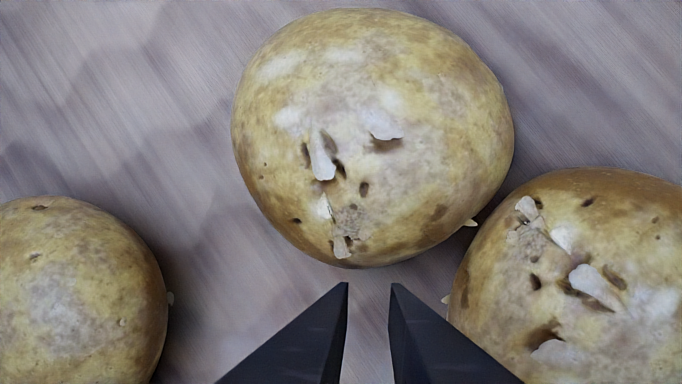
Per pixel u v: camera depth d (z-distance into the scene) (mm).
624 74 203
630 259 148
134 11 257
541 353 153
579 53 207
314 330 100
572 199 161
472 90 172
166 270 248
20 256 199
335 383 108
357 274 226
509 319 158
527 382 156
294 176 174
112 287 200
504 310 159
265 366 89
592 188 162
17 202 217
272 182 179
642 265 147
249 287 238
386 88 167
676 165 198
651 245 148
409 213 172
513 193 178
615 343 146
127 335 202
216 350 241
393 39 175
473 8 218
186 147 248
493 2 216
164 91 252
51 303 193
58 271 196
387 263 189
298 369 89
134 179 254
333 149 168
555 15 210
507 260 162
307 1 235
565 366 151
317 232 179
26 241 202
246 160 185
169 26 252
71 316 194
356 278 226
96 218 215
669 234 149
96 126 260
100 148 259
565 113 208
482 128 172
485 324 163
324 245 183
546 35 210
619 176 164
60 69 267
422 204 171
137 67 256
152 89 253
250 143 181
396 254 183
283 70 177
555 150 208
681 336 144
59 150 265
